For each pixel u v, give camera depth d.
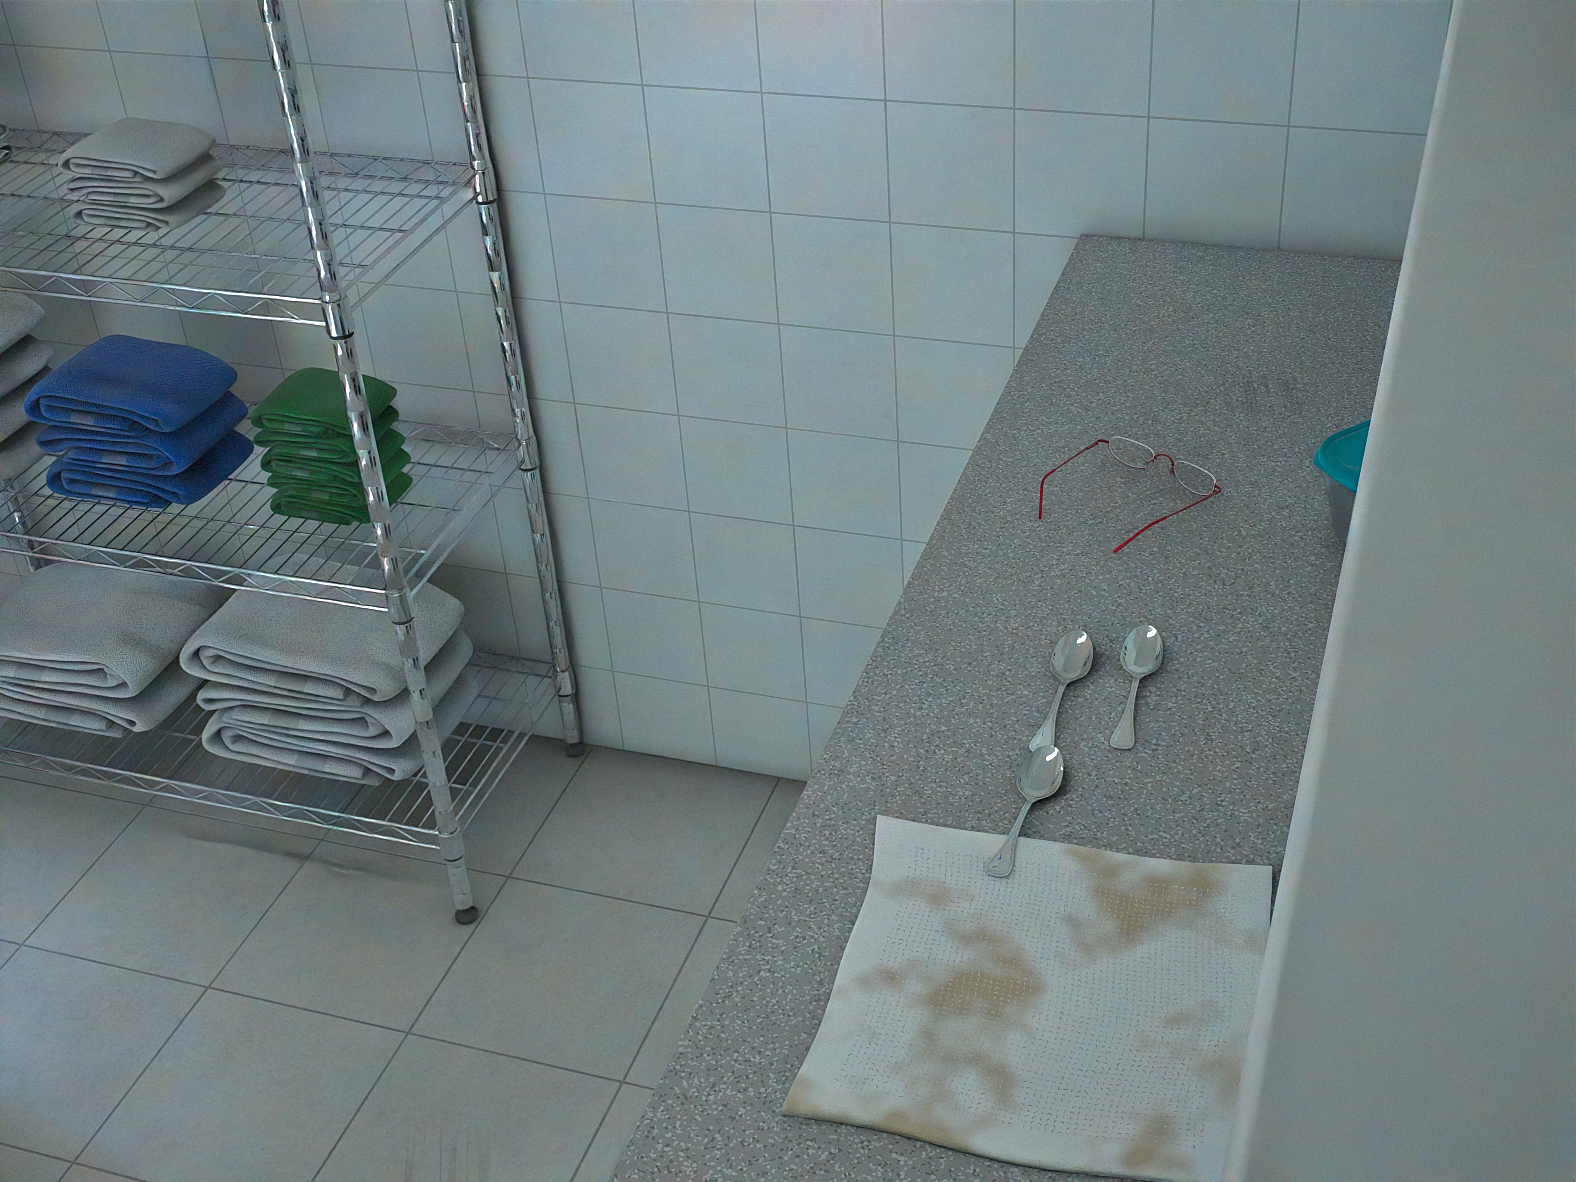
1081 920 1.356
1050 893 1.379
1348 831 0.182
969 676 1.594
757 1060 1.277
